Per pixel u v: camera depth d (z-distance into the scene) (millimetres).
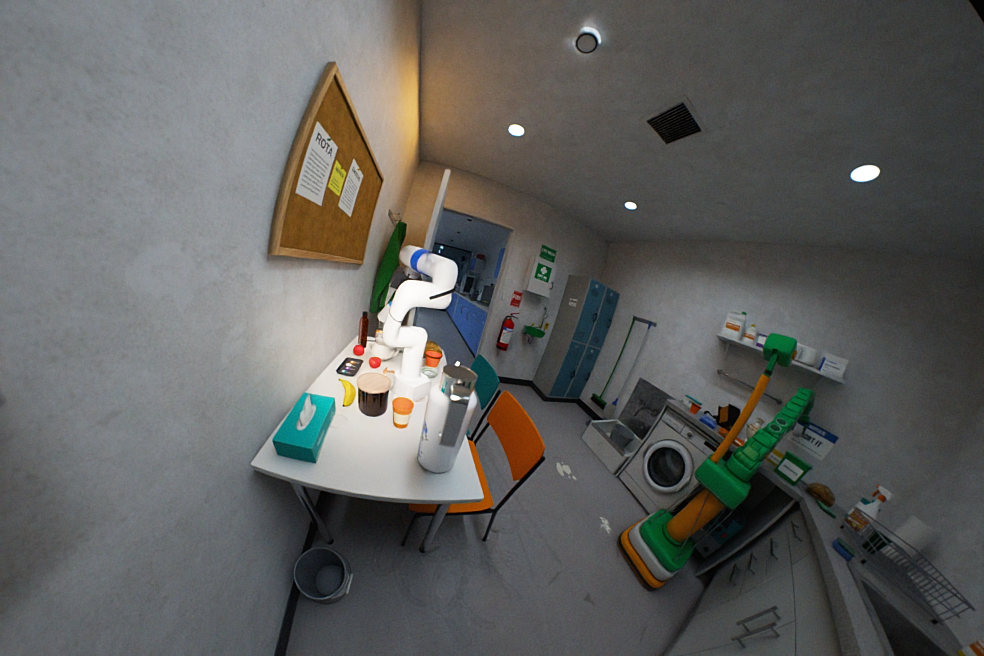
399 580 540
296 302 506
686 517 512
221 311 223
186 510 105
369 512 835
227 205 163
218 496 184
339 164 429
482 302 3854
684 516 528
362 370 889
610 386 2251
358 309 1249
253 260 278
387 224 1387
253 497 291
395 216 1562
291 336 513
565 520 977
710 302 1047
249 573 179
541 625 379
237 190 168
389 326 626
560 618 398
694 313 1222
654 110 356
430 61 462
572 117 678
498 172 1688
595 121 631
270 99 114
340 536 649
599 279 2586
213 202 135
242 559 180
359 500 883
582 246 2354
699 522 433
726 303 888
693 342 1227
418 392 776
